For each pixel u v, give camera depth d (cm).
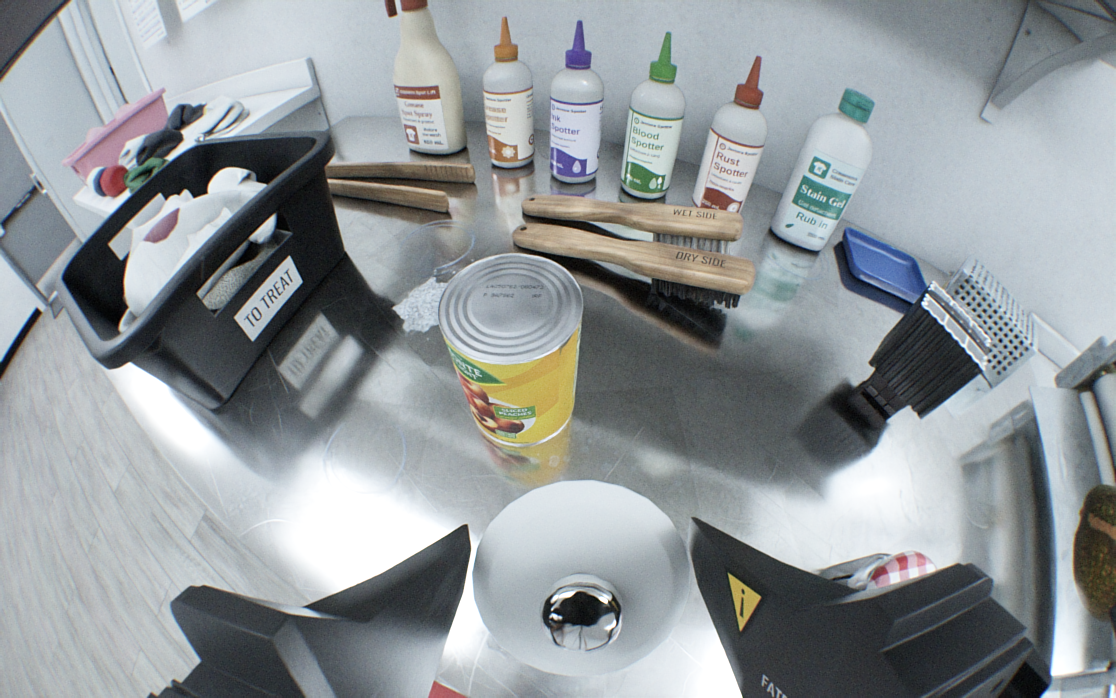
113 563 82.3
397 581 7.8
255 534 22.1
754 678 6.7
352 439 26.7
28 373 127.6
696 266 30.8
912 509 23.3
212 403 26.3
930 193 34.6
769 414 28.3
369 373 29.8
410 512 24.1
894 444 26.5
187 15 37.8
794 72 33.2
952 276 32.8
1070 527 16.3
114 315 29.8
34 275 149.0
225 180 30.2
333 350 31.0
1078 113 12.6
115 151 49.2
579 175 43.0
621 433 27.5
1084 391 21.7
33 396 117.8
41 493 87.0
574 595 8.8
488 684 18.4
